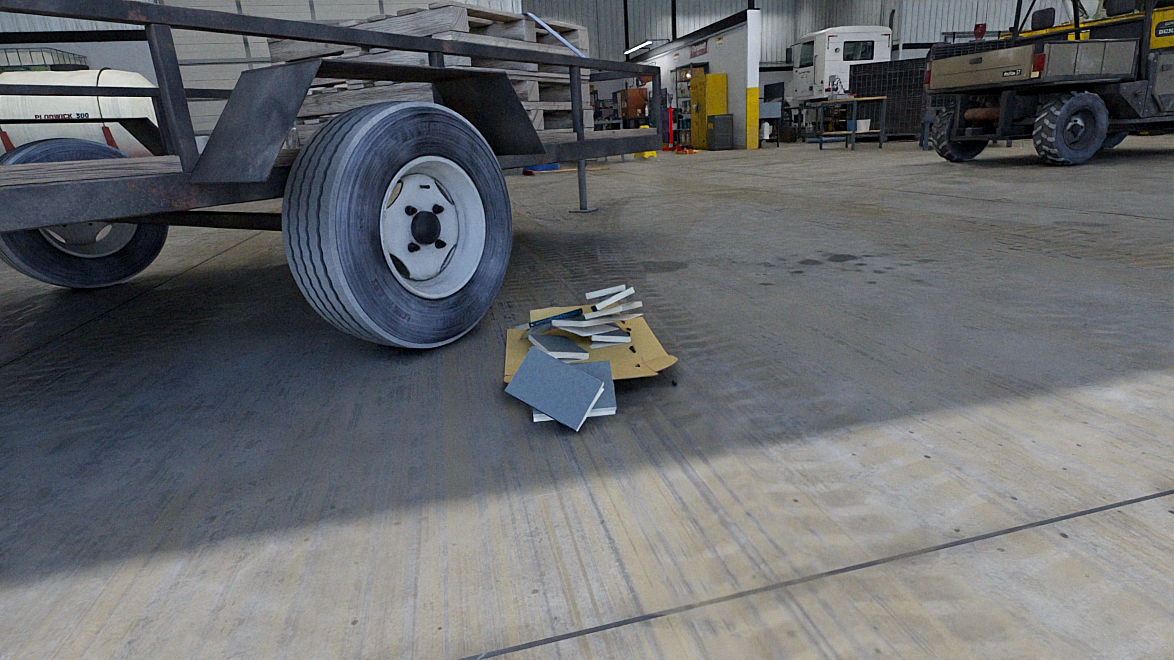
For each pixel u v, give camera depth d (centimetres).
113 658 72.2
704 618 72.9
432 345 169.7
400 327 157.2
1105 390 124.5
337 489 105.0
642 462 107.8
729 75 1373.0
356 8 1162.0
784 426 117.5
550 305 210.0
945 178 531.2
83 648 74.0
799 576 78.7
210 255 355.6
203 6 1105.7
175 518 99.4
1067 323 163.6
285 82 132.0
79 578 86.4
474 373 153.3
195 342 192.1
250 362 170.9
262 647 72.5
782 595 75.8
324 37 160.9
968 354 146.8
